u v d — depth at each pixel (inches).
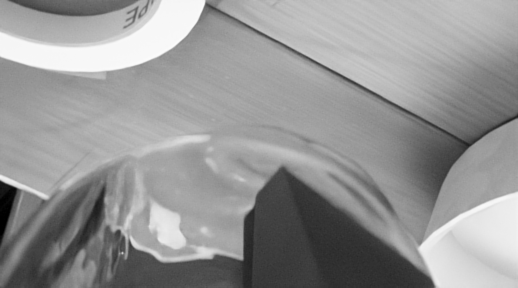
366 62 15.33
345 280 2.28
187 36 15.40
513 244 18.34
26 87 16.90
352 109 16.23
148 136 17.52
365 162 17.28
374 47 15.05
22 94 17.06
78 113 17.27
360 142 16.87
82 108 17.15
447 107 15.88
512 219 17.72
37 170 18.80
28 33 15.15
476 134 16.30
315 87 15.93
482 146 15.94
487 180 15.18
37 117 17.51
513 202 17.33
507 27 14.34
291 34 15.07
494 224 17.92
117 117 17.21
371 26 14.71
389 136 16.64
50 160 18.49
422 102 15.87
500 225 17.92
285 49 15.41
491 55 14.83
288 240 2.51
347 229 2.85
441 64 15.13
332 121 16.54
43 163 18.60
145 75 16.25
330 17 14.68
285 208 2.71
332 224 2.75
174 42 14.76
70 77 16.54
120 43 14.93
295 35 15.08
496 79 15.22
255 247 2.71
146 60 15.15
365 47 15.07
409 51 15.01
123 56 15.15
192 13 14.24
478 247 18.56
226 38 15.33
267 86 16.07
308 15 14.71
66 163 18.49
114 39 14.88
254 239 2.76
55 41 15.13
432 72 15.30
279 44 15.37
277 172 3.01
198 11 14.19
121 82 16.47
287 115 16.57
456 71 15.21
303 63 15.55
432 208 18.07
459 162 16.46
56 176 18.87
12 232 66.81
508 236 18.15
